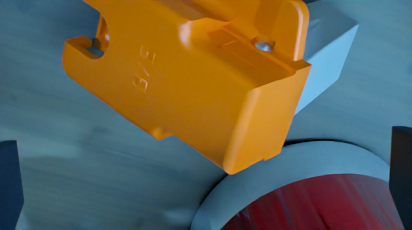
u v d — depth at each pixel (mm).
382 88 230
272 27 167
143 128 175
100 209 234
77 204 231
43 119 212
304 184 216
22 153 217
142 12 166
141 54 169
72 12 196
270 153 174
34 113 210
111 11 171
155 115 172
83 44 186
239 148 161
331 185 215
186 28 161
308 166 223
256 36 170
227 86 157
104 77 178
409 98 234
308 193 213
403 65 227
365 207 207
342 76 225
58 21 197
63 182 225
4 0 190
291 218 207
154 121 172
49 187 225
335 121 233
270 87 157
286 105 167
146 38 167
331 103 229
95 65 179
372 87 229
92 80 181
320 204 209
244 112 157
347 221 202
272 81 157
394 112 236
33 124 212
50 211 230
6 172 114
